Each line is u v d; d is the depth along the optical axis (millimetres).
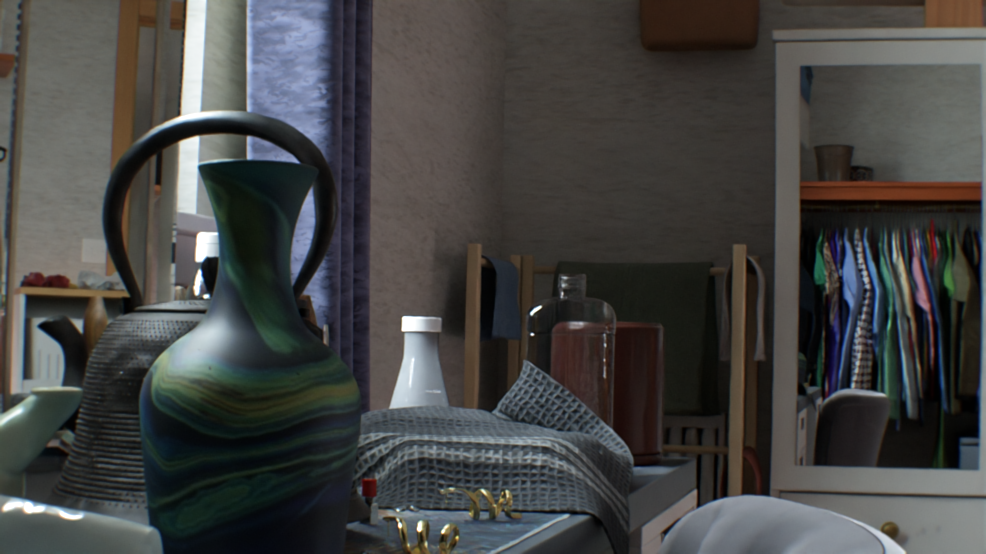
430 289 2535
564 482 1027
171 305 790
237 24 1764
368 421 1245
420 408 1272
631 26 2948
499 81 2972
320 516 614
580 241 2950
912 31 2465
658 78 2926
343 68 1679
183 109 1677
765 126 2859
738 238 2861
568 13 2986
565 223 2961
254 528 596
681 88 2911
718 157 2882
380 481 1043
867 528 906
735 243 2862
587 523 975
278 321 628
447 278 2632
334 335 1654
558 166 2972
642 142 2927
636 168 2927
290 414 598
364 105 1726
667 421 2789
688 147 2900
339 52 1651
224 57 1731
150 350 761
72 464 777
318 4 1637
